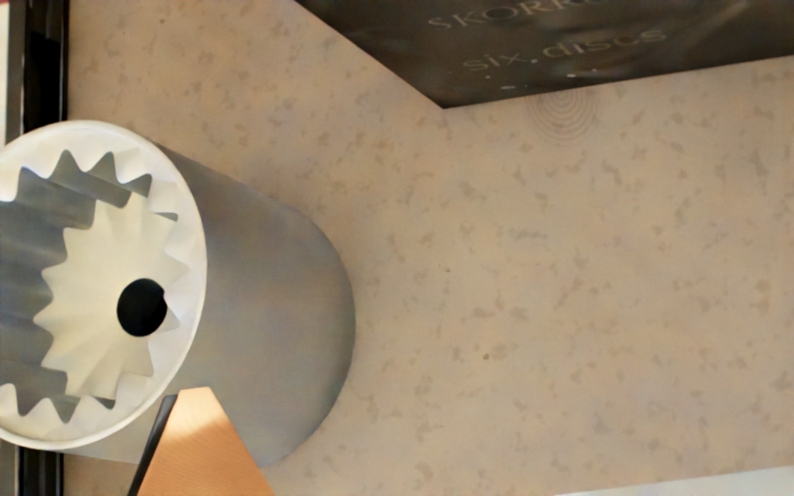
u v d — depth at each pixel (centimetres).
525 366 25.4
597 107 25.5
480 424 25.5
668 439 24.3
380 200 26.8
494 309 25.7
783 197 24.0
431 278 26.3
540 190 25.7
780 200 24.1
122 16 29.5
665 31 23.1
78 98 29.7
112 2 29.7
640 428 24.5
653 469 24.3
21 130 28.4
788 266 23.9
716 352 24.1
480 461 25.5
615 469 24.5
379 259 26.7
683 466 24.1
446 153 26.5
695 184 24.6
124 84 29.3
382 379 26.4
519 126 26.0
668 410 24.3
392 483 26.0
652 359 24.5
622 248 25.0
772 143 24.2
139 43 29.3
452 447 25.7
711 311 24.3
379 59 24.0
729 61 24.4
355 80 27.4
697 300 24.4
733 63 24.5
